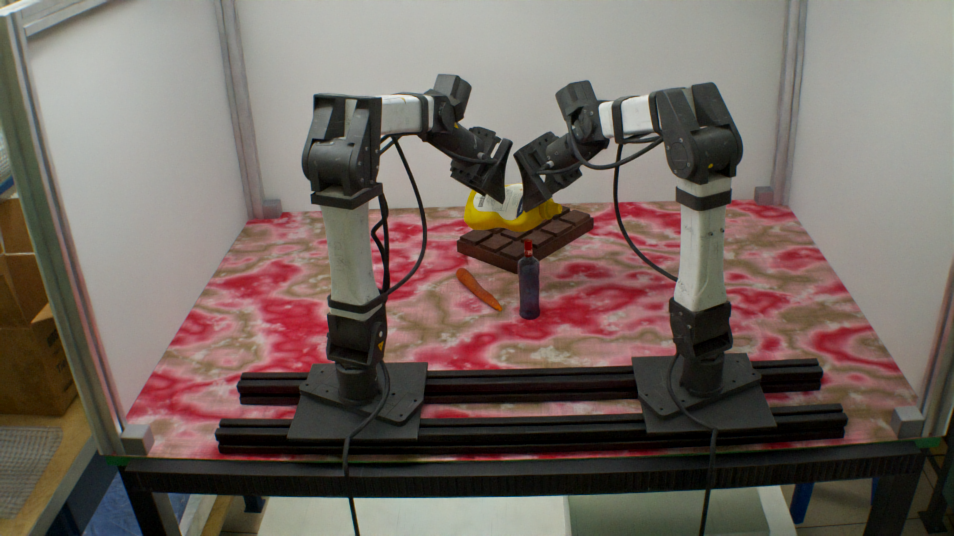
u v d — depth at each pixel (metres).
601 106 1.294
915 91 1.267
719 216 1.148
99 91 1.268
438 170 2.009
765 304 1.580
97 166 1.264
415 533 1.962
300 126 1.964
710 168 1.115
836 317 1.525
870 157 1.472
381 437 1.208
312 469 1.221
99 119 1.270
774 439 1.216
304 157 1.131
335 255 1.181
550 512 2.008
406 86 1.915
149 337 1.448
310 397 1.299
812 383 1.321
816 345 1.446
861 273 1.536
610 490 1.211
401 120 1.236
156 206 1.494
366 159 1.122
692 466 1.192
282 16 1.843
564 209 1.920
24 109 0.988
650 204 2.018
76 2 1.122
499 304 1.597
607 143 1.385
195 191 1.689
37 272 1.645
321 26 1.853
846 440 1.212
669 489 1.208
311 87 1.919
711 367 1.219
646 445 1.223
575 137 1.375
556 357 1.456
